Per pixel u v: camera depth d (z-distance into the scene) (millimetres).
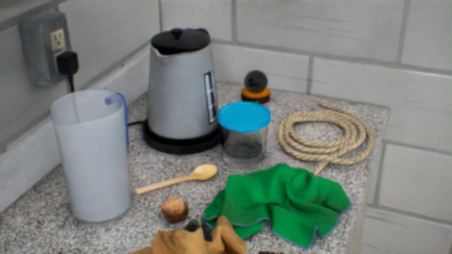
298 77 1397
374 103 1354
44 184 1068
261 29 1374
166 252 854
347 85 1358
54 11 1024
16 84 1003
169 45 1094
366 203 1455
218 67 1469
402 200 1448
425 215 1444
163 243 858
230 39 1418
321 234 939
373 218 1507
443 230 1445
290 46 1366
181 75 1094
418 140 1356
